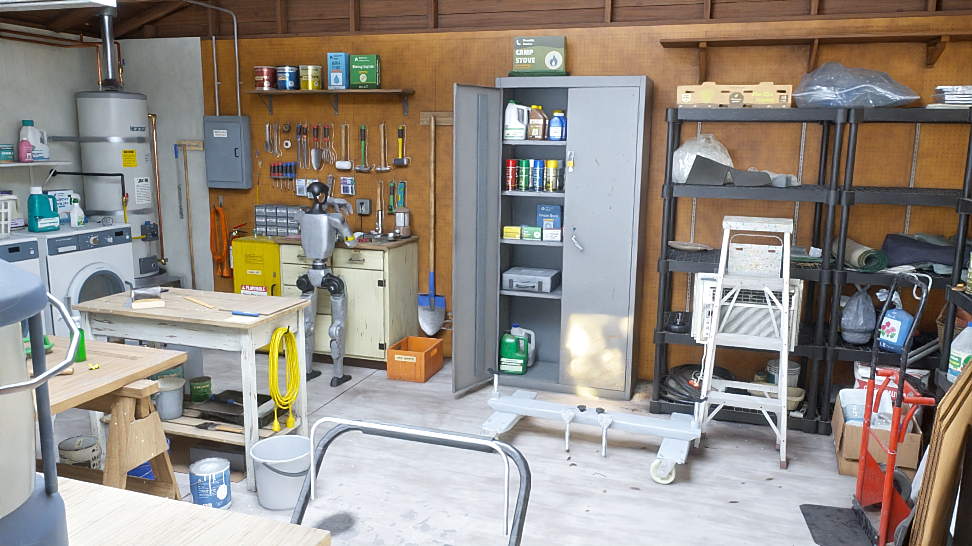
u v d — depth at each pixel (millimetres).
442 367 5104
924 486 1964
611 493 3333
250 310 3341
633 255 4356
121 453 2624
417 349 5142
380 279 4832
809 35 4003
